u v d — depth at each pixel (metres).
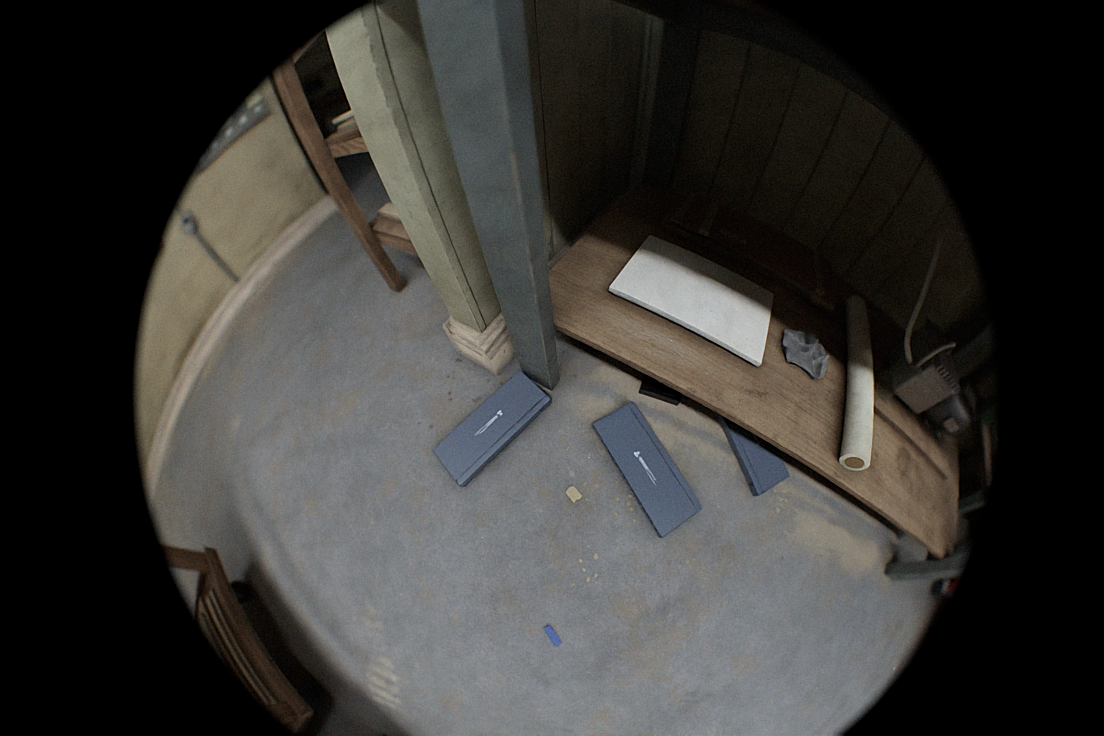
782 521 0.520
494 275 0.391
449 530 0.543
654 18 0.312
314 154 0.366
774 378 0.433
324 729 0.247
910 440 0.348
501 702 0.380
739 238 0.541
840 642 0.352
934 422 0.333
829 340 0.469
